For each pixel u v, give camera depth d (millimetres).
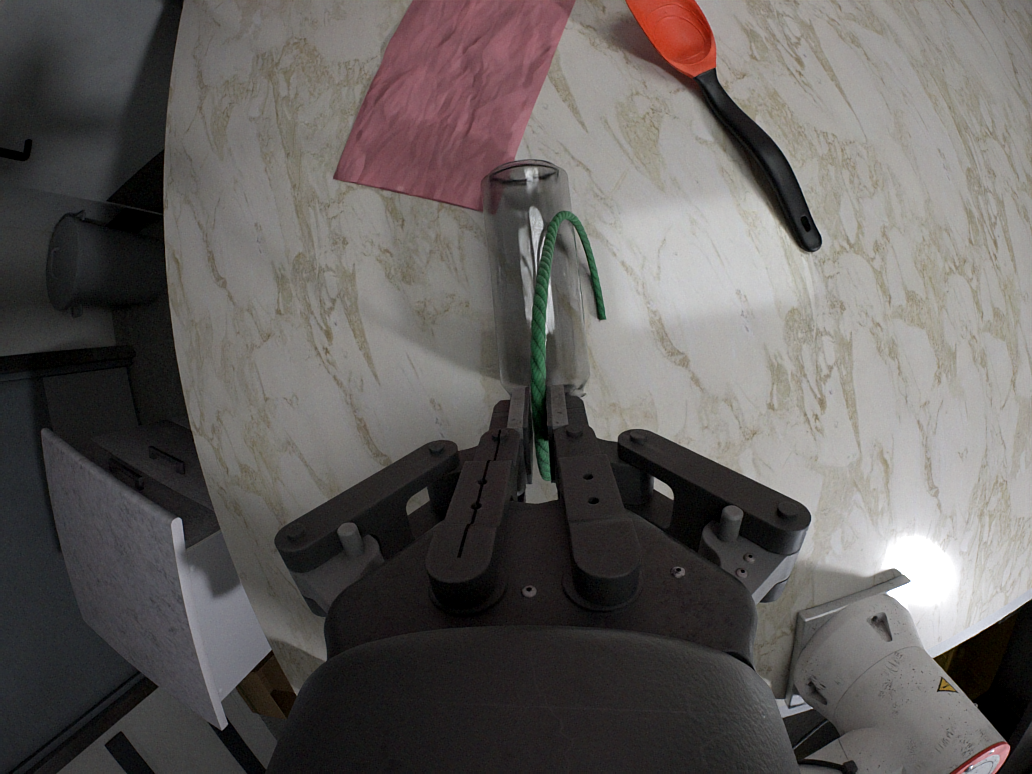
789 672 342
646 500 119
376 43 325
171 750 1043
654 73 294
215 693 631
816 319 302
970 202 250
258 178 362
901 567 310
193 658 596
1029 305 245
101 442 777
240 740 1406
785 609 337
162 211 1258
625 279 325
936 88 235
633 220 317
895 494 305
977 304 264
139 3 412
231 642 701
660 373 330
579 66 303
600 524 76
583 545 71
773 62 273
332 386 375
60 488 621
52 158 645
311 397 380
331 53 333
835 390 306
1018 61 184
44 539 935
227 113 359
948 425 286
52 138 583
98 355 1320
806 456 318
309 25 331
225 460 410
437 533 78
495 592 72
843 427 309
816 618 315
